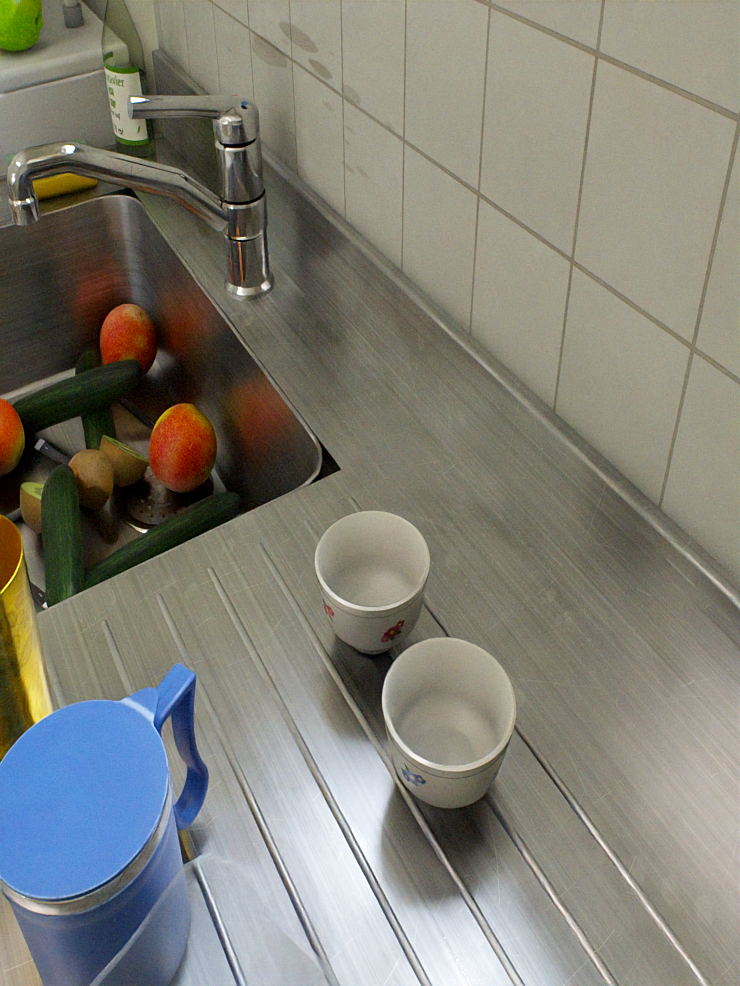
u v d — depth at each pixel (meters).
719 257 0.443
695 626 0.512
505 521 0.666
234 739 0.541
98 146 1.217
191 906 0.471
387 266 0.743
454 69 0.599
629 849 0.485
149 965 0.415
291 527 0.669
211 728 0.547
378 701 0.558
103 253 1.108
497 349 0.640
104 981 0.403
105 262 1.114
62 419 1.020
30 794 0.394
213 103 0.809
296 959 0.450
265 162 0.908
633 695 0.555
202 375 0.986
